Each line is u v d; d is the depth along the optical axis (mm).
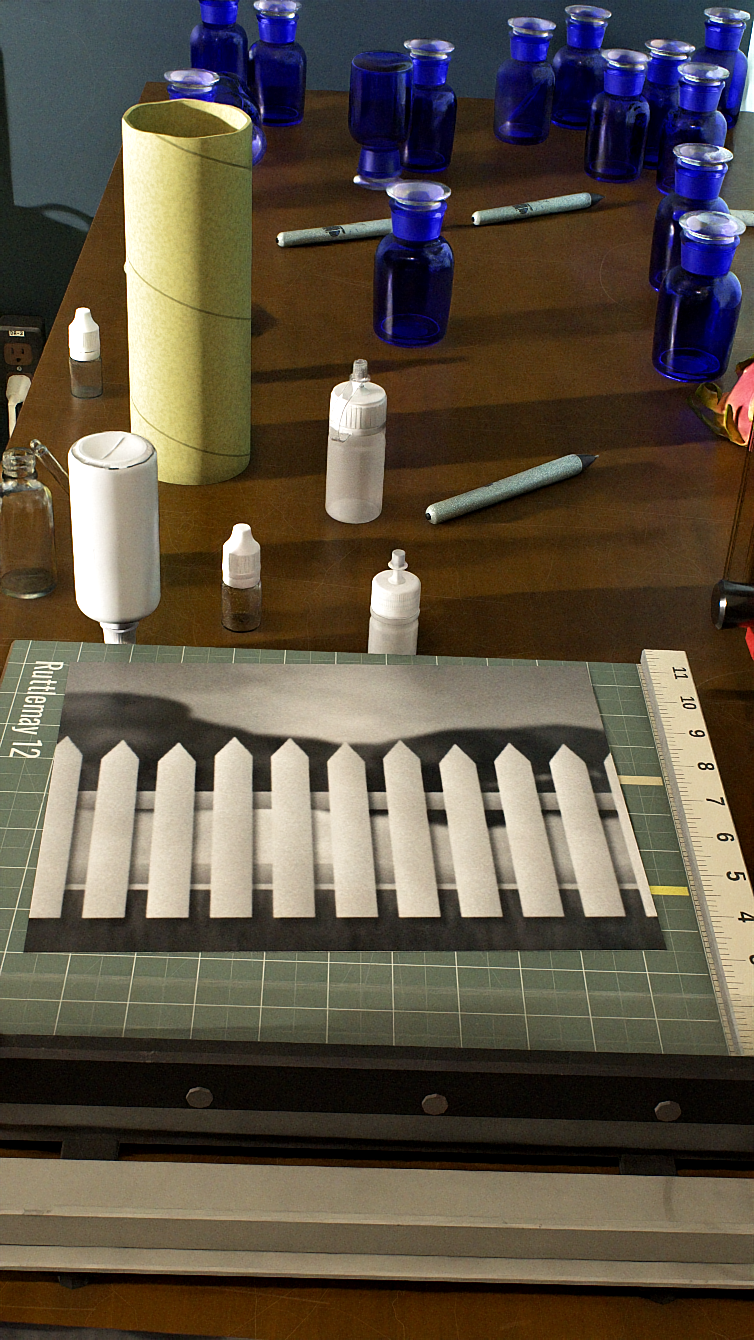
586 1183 603
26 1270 565
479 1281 570
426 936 686
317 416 1144
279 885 707
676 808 761
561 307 1326
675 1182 606
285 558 987
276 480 1066
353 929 687
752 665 919
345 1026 643
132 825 734
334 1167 603
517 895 709
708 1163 636
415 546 1006
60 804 743
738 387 1114
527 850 734
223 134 944
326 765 776
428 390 1187
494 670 847
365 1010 651
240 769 770
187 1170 599
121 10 1913
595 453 1119
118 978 658
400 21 1922
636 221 1499
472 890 710
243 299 1010
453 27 1926
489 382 1203
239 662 842
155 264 979
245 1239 569
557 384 1206
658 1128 607
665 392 1204
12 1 1907
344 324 1276
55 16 1916
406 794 761
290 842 730
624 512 1054
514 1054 582
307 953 675
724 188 1588
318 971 667
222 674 832
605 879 720
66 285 2092
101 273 1335
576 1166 632
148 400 1031
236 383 1033
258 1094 583
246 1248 571
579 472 1087
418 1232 567
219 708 808
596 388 1204
